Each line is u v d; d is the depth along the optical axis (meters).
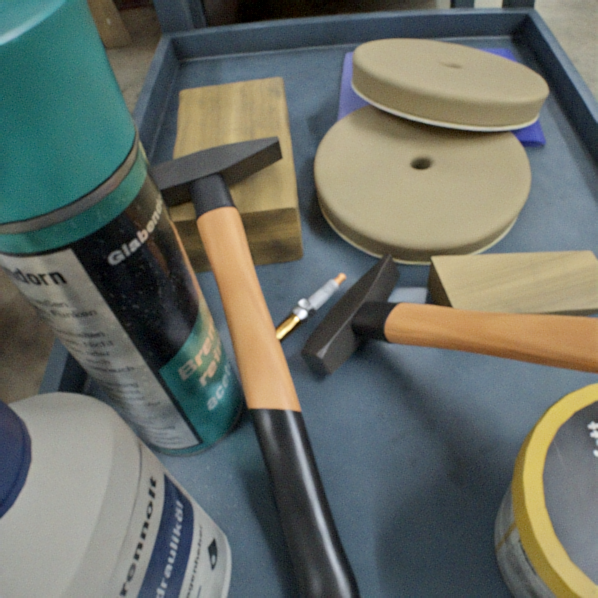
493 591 0.248
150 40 0.943
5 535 0.110
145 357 0.221
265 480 0.292
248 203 0.349
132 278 0.189
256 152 0.338
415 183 0.383
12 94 0.126
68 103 0.139
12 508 0.111
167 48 0.545
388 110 0.396
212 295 0.375
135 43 0.943
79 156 0.149
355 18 0.545
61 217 0.157
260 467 0.297
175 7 0.545
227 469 0.298
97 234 0.168
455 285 0.326
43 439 0.125
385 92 0.390
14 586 0.113
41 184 0.146
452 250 0.359
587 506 0.185
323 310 0.358
